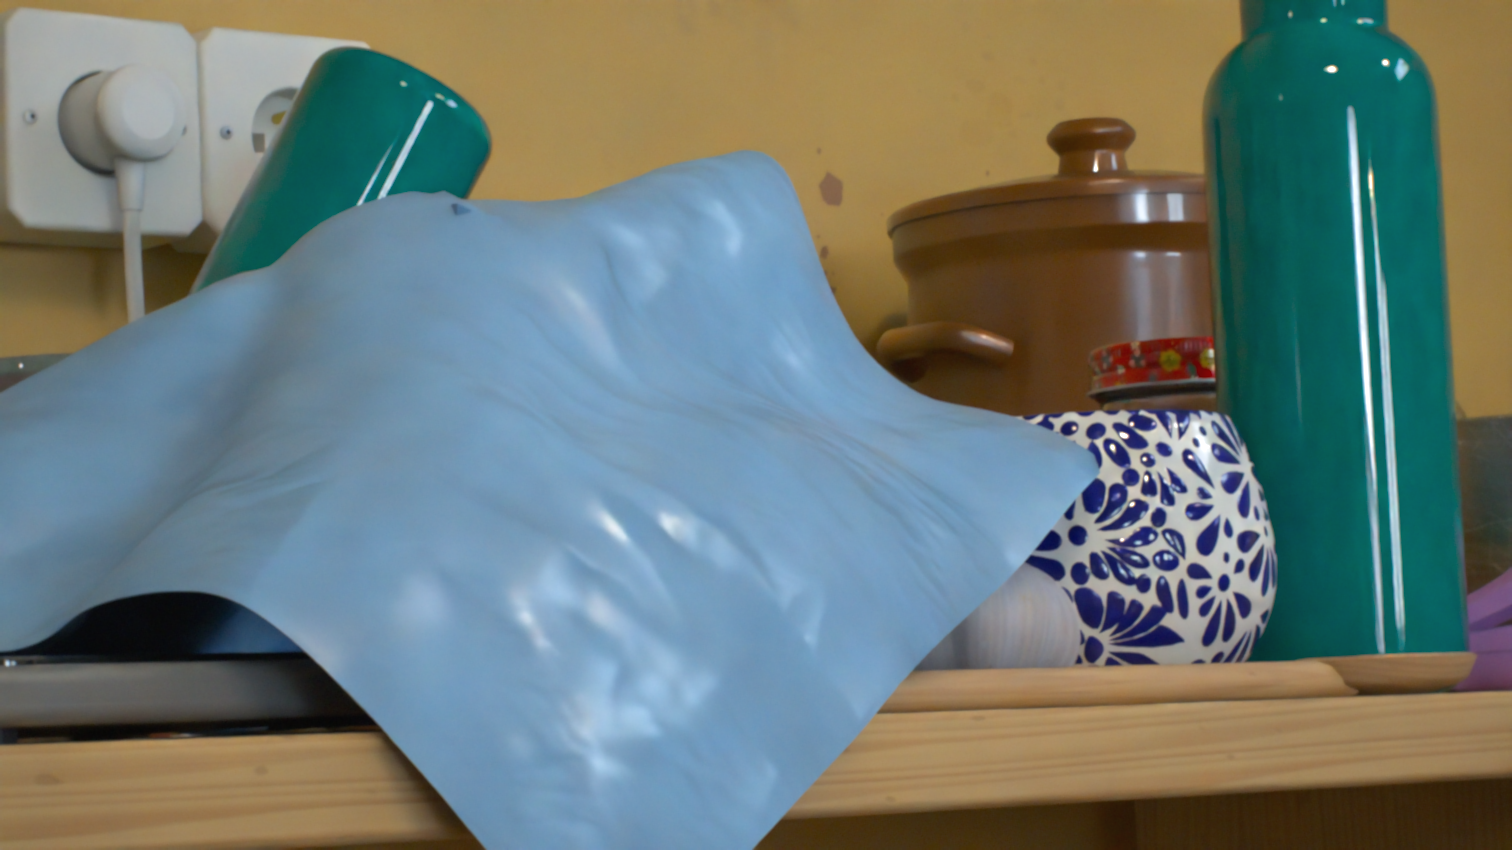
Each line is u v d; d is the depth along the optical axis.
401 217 0.941
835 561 0.922
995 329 1.556
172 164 1.448
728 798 0.855
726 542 0.892
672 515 0.883
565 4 1.620
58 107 1.421
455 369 0.889
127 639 1.007
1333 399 1.128
